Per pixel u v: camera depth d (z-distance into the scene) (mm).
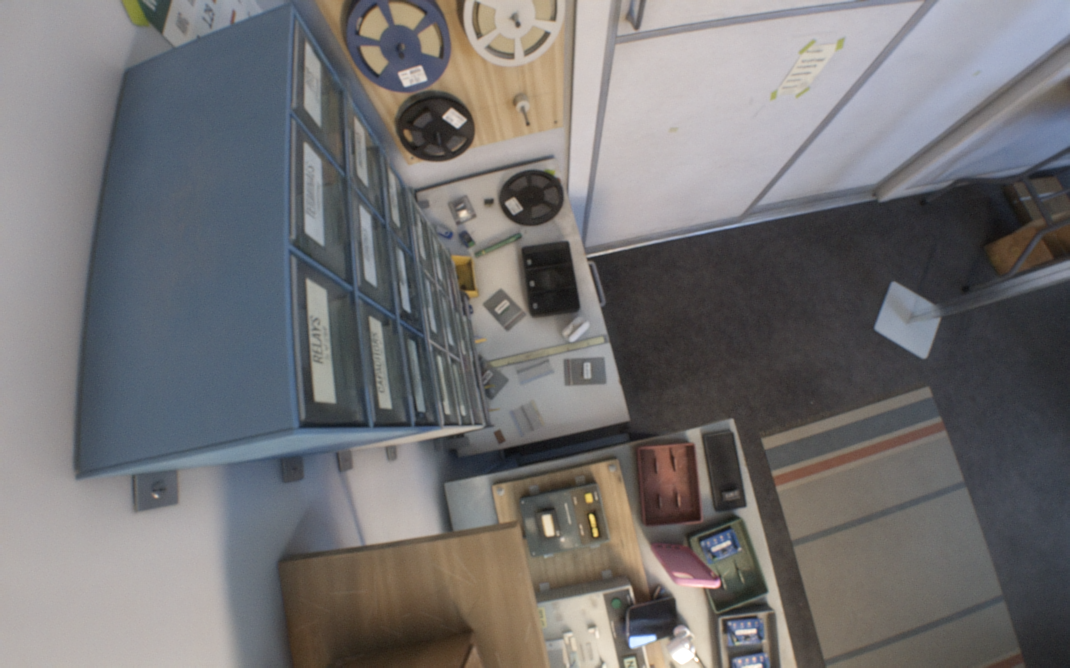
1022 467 1320
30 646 121
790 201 1598
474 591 256
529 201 918
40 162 161
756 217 1648
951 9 722
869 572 1306
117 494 173
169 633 178
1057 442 1322
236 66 200
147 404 158
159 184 186
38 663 122
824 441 1428
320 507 346
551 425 815
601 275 1662
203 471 230
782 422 1464
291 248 176
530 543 605
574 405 819
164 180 186
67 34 179
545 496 619
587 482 640
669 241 1667
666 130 975
